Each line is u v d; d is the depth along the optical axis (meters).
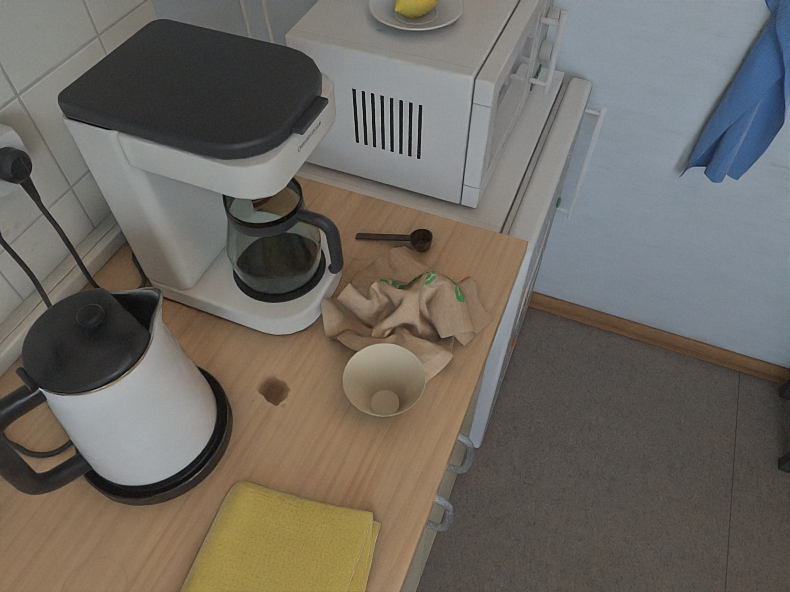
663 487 1.609
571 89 1.277
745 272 1.579
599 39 1.273
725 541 1.524
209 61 0.652
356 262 0.910
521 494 1.598
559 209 1.546
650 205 1.536
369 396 0.765
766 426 1.716
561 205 1.647
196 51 0.664
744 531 1.539
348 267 0.904
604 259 1.735
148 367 0.573
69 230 0.872
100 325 0.567
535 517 1.561
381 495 0.694
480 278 0.891
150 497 0.670
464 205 1.057
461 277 0.892
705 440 1.690
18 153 0.689
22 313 0.818
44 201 0.815
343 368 0.797
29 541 0.663
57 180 0.825
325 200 0.993
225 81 0.629
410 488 0.699
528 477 1.626
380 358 0.754
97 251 0.887
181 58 0.655
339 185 1.088
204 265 0.835
